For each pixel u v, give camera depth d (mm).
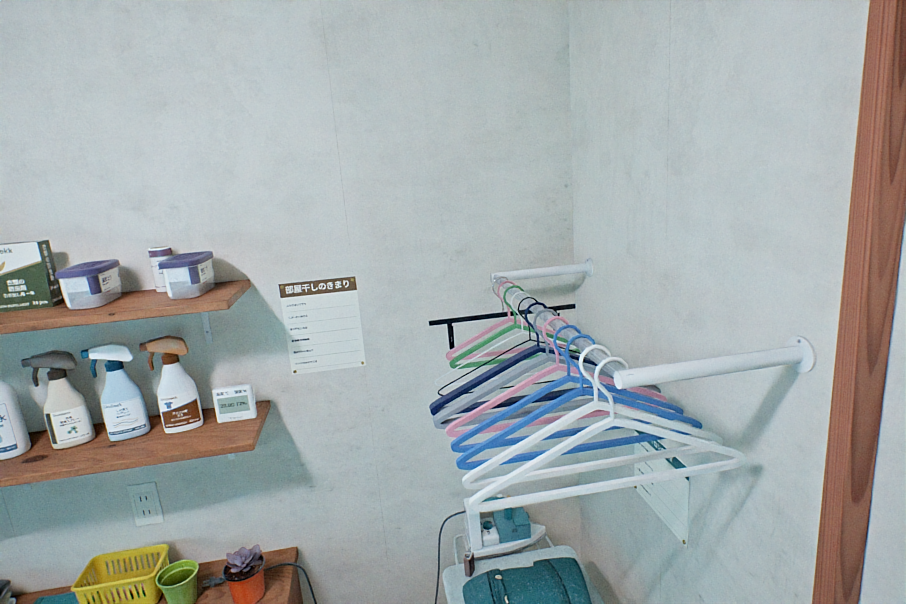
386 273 1393
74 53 1172
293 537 1512
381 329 1423
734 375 853
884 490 614
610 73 1148
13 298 1159
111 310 1100
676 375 673
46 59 1166
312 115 1280
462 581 1370
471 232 1407
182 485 1425
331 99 1280
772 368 768
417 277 1409
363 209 1348
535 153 1390
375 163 1329
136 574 1423
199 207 1283
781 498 780
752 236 779
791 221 704
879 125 530
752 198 770
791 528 766
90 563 1377
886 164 536
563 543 1669
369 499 1525
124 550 1437
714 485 940
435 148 1345
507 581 1239
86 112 1201
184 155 1253
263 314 1363
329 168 1313
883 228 552
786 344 730
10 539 1380
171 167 1254
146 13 1179
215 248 1309
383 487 1525
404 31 1274
